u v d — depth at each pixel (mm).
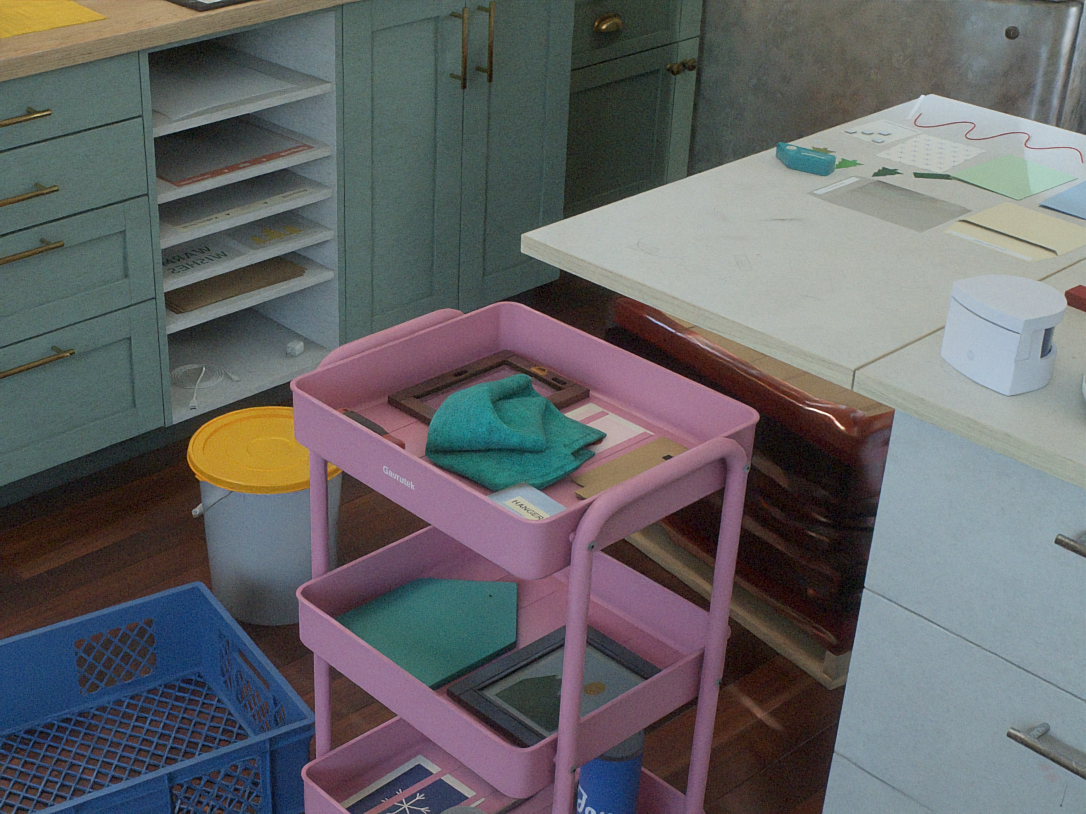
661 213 2111
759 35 3272
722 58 3358
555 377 1987
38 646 2518
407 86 3298
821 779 2415
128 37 2807
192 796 2415
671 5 4015
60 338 2999
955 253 1975
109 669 2701
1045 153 2280
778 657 2679
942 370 1705
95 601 2875
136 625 2808
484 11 3310
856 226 2057
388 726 2236
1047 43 2935
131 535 3060
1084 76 3084
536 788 1778
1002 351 1637
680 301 1880
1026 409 1626
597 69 3936
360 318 3456
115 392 3137
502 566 1653
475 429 1800
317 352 3472
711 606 1842
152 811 2248
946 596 1740
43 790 2440
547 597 2106
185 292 3280
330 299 3418
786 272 1936
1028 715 1701
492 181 3556
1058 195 2125
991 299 1650
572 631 1671
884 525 1777
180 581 2922
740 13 3287
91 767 2479
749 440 1775
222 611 2546
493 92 3454
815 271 1937
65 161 2860
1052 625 1643
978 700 1748
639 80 4058
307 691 2637
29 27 2838
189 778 2241
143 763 2492
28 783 2449
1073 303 1831
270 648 2741
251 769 2469
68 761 2491
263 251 3239
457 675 1960
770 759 2458
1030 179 2185
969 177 2191
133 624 2811
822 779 2415
